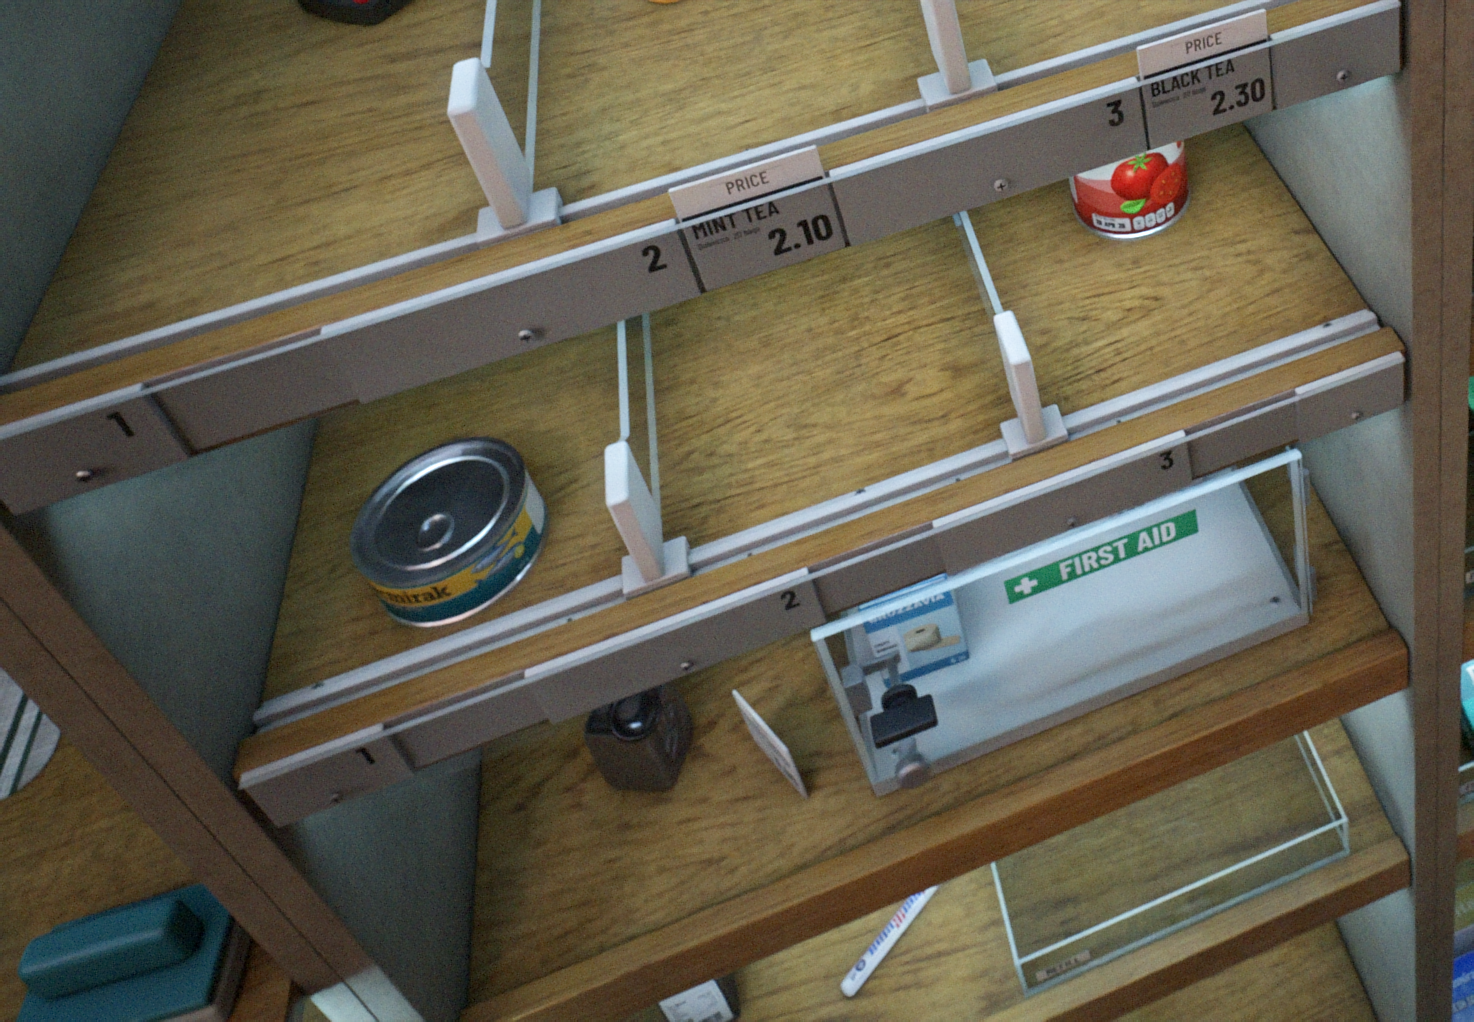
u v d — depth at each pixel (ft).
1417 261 2.350
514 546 2.326
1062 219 2.920
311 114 2.248
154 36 2.496
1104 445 2.376
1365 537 3.064
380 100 2.256
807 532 2.344
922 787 2.889
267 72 2.374
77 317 1.904
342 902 2.314
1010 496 2.317
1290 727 2.957
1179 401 2.435
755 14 2.327
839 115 2.063
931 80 2.028
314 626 2.328
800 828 2.852
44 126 2.077
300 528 2.502
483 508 2.343
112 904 2.473
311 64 2.377
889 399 2.574
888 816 2.849
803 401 2.597
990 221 2.943
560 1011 2.622
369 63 2.356
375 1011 2.431
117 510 1.993
